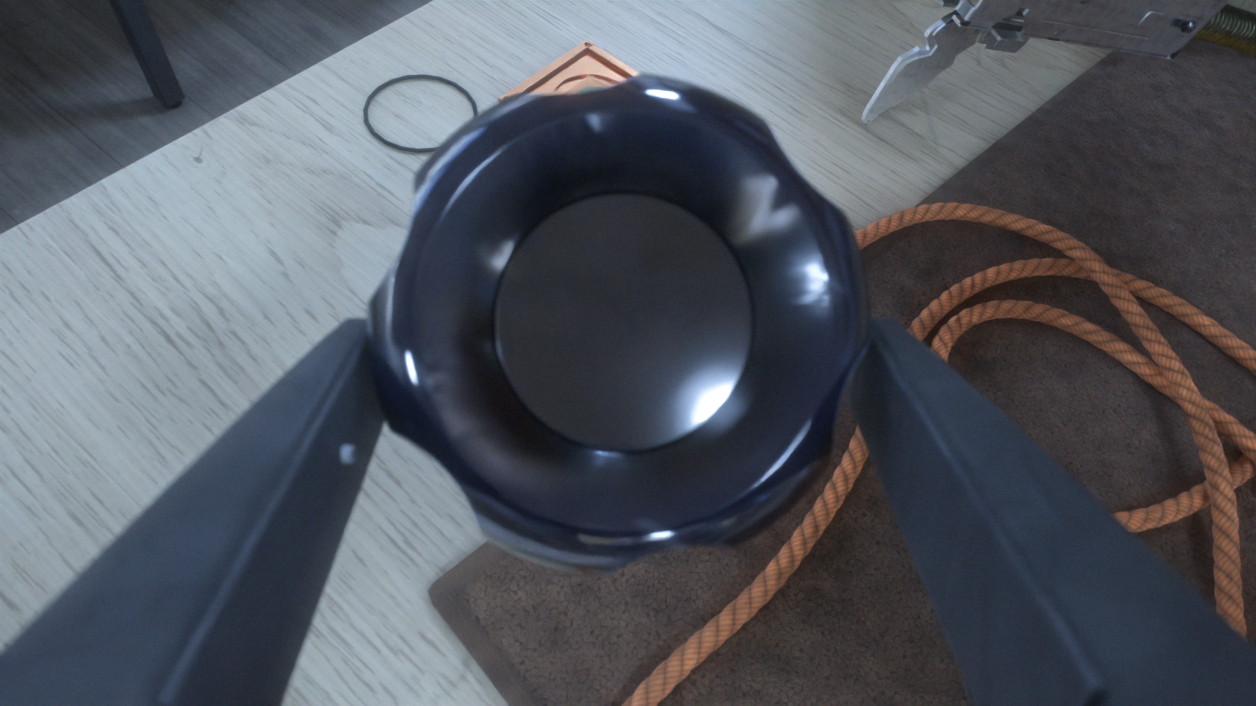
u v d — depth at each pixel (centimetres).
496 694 23.2
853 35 42.7
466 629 23.7
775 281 12.3
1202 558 28.1
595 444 12.2
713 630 23.9
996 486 9.4
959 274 33.9
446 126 35.2
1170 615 7.6
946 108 40.4
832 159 37.3
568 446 12.1
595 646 23.9
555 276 12.2
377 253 31.1
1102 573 8.1
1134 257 35.8
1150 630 7.5
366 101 35.2
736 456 11.9
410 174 33.5
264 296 29.4
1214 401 32.0
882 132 38.8
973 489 9.4
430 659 23.5
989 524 9.0
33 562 23.5
